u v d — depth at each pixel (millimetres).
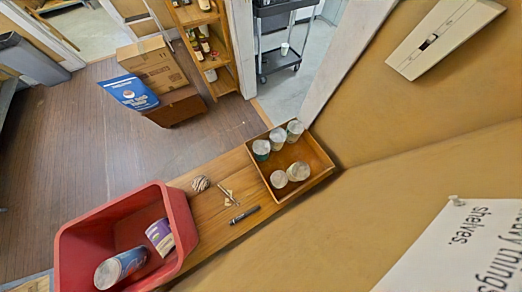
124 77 965
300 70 2010
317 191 537
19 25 1318
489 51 178
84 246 365
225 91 1637
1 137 1390
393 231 143
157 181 400
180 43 2222
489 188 117
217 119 1588
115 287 378
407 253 110
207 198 520
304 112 663
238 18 914
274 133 526
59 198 1157
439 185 163
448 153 215
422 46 220
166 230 416
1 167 1245
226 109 1655
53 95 1677
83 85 1765
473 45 188
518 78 166
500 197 103
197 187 490
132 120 1546
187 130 1512
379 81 328
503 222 86
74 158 1325
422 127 293
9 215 1069
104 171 1283
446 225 111
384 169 328
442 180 167
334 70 406
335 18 2567
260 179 559
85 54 2058
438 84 241
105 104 1635
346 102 443
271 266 220
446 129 258
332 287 124
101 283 318
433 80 244
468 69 202
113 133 1465
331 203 330
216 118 1594
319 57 2166
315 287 135
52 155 1328
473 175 142
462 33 173
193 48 1162
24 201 1127
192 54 1087
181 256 325
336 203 311
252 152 604
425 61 219
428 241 108
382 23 267
